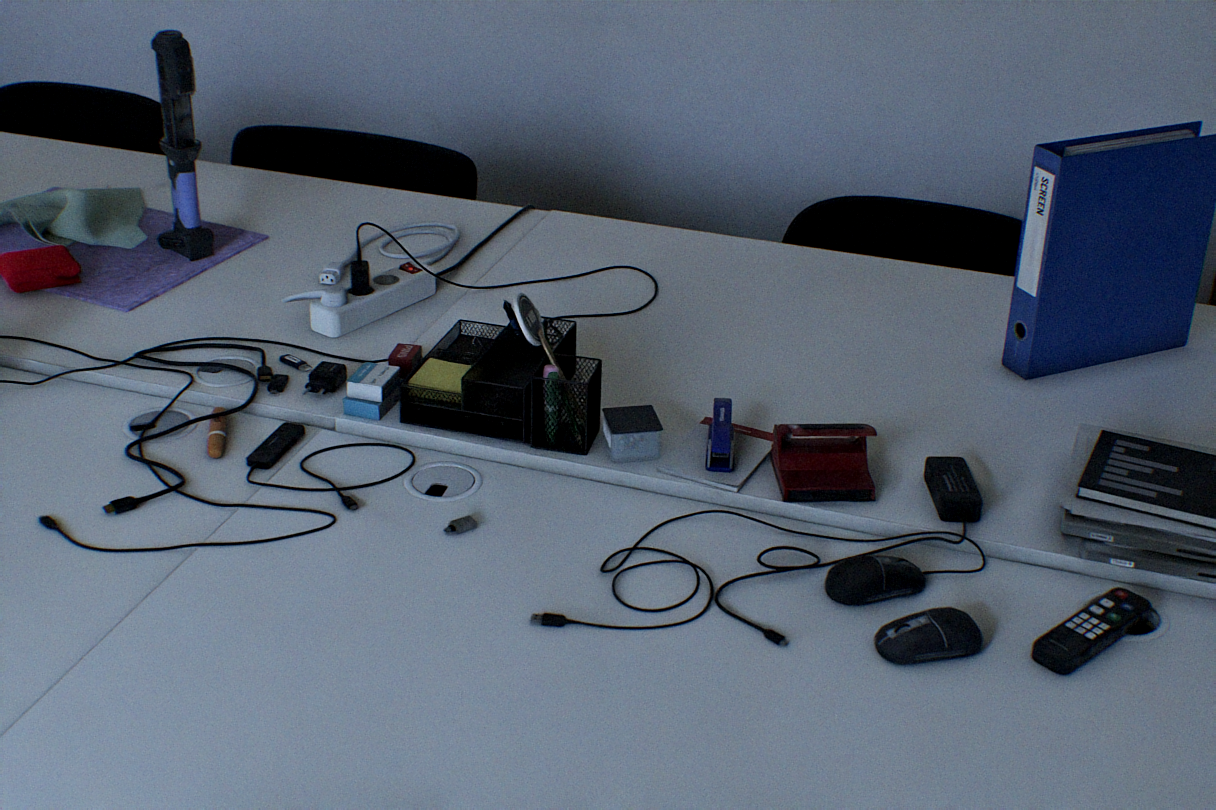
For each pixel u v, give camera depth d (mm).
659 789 1491
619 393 2153
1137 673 1665
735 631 1714
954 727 1581
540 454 2003
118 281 2448
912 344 2310
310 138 2933
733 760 1530
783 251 2609
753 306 2414
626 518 1909
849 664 1667
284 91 4166
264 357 2214
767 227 3856
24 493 1938
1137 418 2126
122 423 2097
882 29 3558
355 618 1718
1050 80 3478
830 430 1885
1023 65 3485
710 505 1940
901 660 1661
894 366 2246
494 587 1775
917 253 2640
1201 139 2160
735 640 1699
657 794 1485
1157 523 1809
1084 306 2201
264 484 1951
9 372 2217
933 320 2385
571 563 1821
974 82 3537
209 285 2454
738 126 3773
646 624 1721
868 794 1492
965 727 1581
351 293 2364
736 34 3679
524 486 1969
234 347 2261
